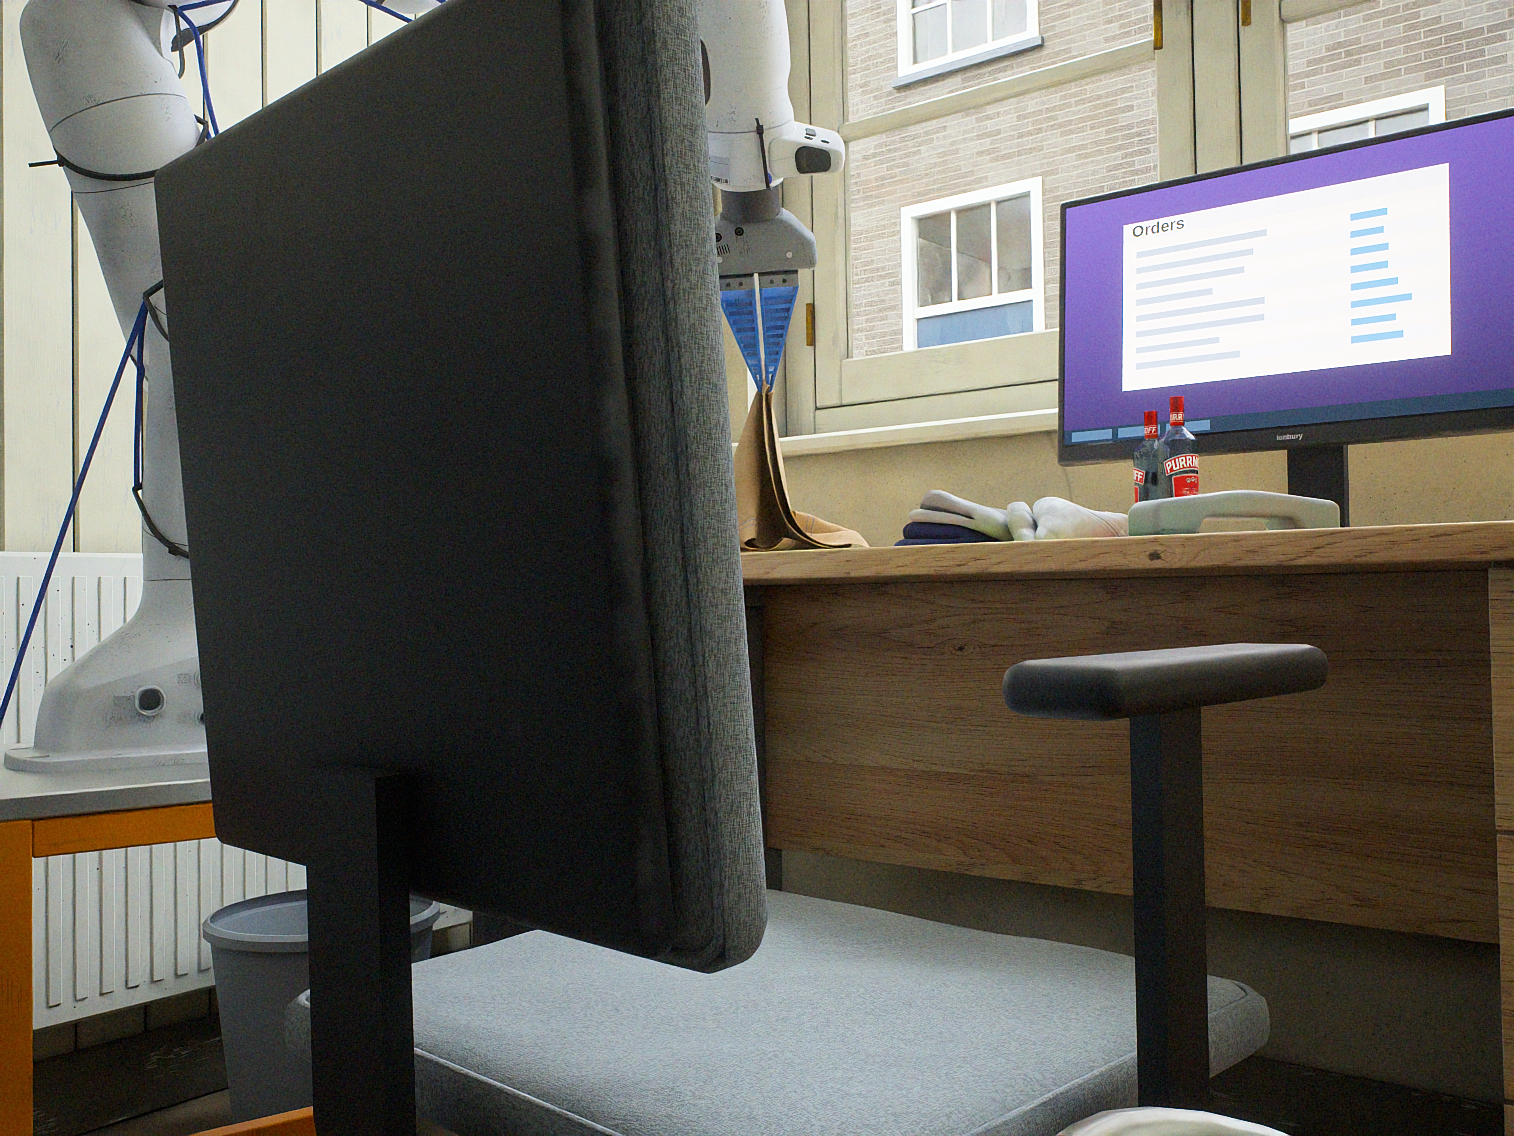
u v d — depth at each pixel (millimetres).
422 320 600
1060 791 1676
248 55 2046
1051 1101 666
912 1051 706
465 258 573
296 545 700
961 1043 720
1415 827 1423
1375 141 1405
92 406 1849
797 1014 757
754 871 546
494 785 591
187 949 1841
